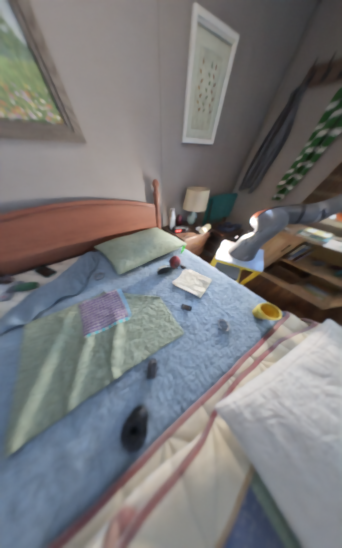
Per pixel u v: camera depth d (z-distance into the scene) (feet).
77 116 1.785
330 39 2.416
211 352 1.714
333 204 2.020
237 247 3.116
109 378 1.482
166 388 1.449
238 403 1.083
